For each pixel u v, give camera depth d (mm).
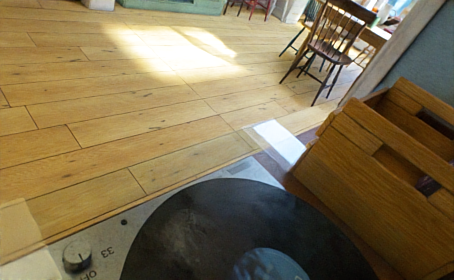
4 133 1282
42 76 1648
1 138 1258
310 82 3155
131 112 1700
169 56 2396
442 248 440
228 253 239
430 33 940
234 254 240
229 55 2881
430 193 569
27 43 1823
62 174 1238
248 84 2552
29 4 2188
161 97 1922
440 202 425
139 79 1984
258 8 4835
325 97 2992
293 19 4849
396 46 997
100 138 1465
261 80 2718
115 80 1875
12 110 1392
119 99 1747
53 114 1468
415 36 953
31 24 1998
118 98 1751
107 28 2361
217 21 3534
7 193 1095
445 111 671
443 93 956
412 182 709
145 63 2171
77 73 1784
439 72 949
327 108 2800
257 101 2379
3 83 1499
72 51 1939
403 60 1010
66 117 1485
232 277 225
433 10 903
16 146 1256
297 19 4932
